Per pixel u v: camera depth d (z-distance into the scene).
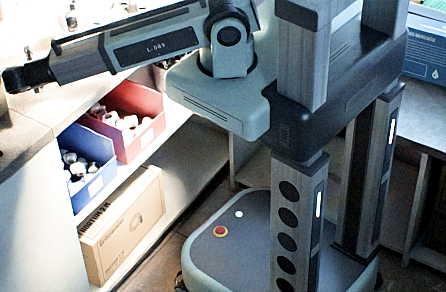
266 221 2.700
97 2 2.387
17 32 2.456
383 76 2.036
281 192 2.034
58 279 2.398
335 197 3.024
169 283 2.851
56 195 2.235
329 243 2.621
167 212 2.969
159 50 1.877
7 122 2.131
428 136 2.481
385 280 2.828
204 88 1.888
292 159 1.900
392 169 3.123
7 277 2.178
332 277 2.519
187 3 1.839
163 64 2.859
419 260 2.804
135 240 2.825
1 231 2.084
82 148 2.596
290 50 1.745
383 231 2.892
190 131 3.295
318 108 1.827
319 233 2.120
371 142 2.238
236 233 2.666
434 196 2.836
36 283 2.307
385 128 2.178
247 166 3.162
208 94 1.877
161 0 2.462
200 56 1.936
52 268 2.349
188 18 1.835
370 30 2.020
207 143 3.238
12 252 2.157
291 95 1.823
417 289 2.795
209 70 1.922
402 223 2.917
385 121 2.160
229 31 1.802
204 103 1.893
